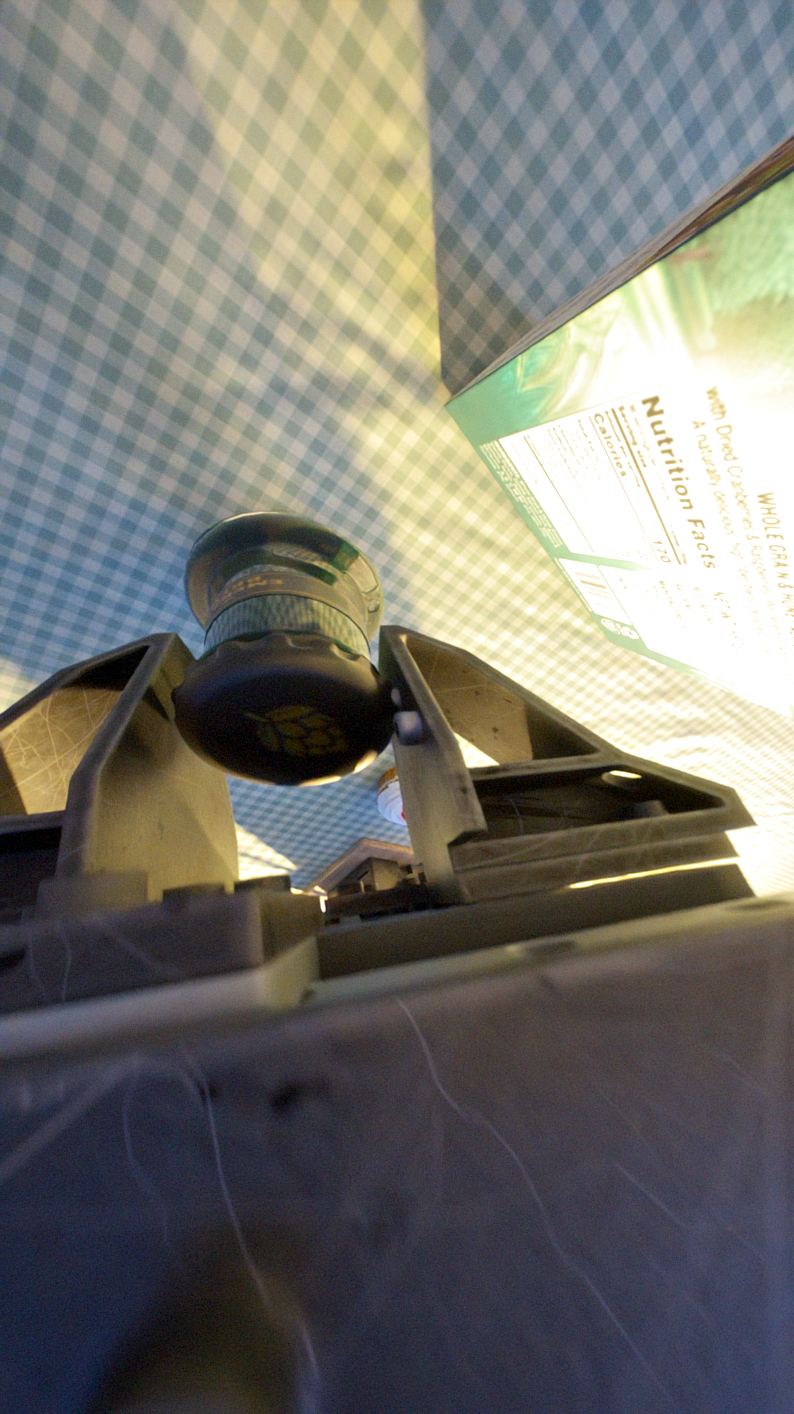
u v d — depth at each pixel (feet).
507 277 0.582
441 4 0.437
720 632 0.611
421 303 0.580
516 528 0.815
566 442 0.506
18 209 0.463
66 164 0.451
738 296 0.259
